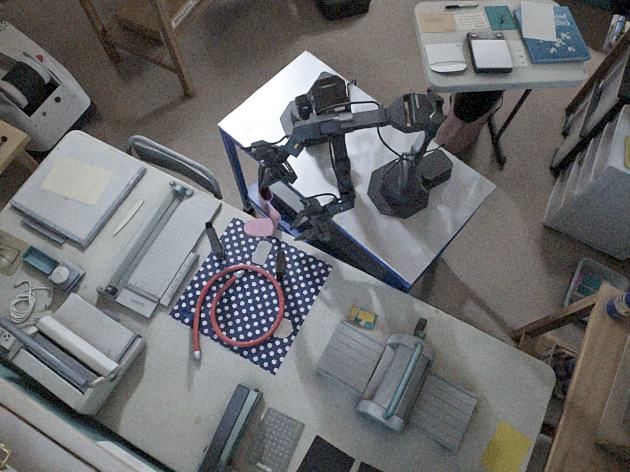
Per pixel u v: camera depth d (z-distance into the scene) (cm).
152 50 250.6
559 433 129.6
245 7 293.6
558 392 182.7
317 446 127.8
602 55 282.3
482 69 180.9
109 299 143.5
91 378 124.7
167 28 218.1
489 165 249.6
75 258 148.7
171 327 140.3
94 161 161.7
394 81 271.6
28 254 148.3
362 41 283.5
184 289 145.0
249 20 289.2
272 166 128.0
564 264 227.8
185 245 149.2
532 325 195.4
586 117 222.4
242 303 143.3
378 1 297.0
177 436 128.4
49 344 128.1
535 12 195.1
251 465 125.8
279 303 143.4
